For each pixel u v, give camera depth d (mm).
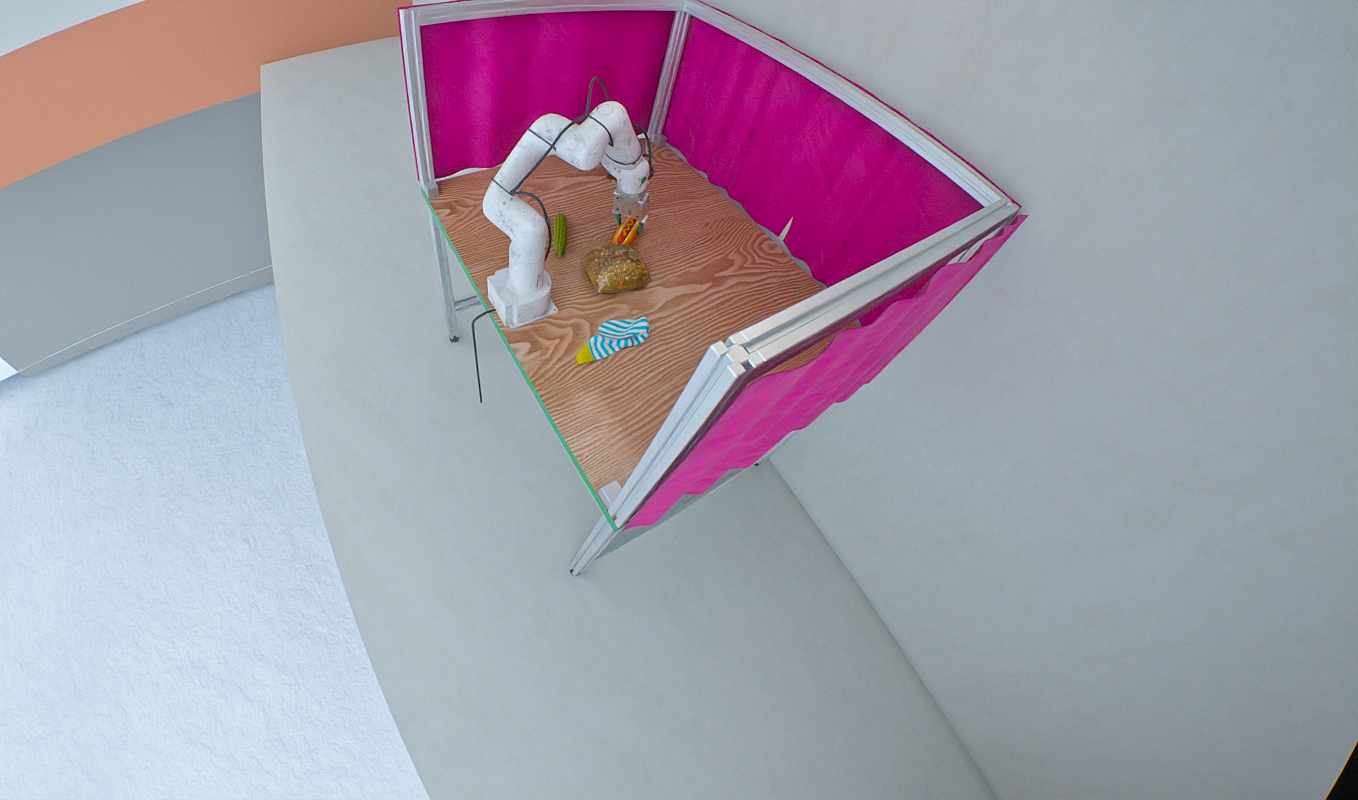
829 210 1208
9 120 2670
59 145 3155
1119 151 527
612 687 1302
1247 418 395
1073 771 722
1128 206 543
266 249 7492
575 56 1318
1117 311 612
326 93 3463
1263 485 366
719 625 1441
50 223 4832
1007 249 803
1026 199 729
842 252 1215
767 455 1726
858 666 1348
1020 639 922
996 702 1002
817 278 1320
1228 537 427
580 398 1010
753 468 1818
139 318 6891
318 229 2427
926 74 823
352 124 3147
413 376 1932
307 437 1713
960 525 1083
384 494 1620
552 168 1527
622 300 1192
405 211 2567
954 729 1170
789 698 1287
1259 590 353
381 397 1857
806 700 1281
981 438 978
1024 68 630
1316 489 269
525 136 932
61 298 5674
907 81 870
